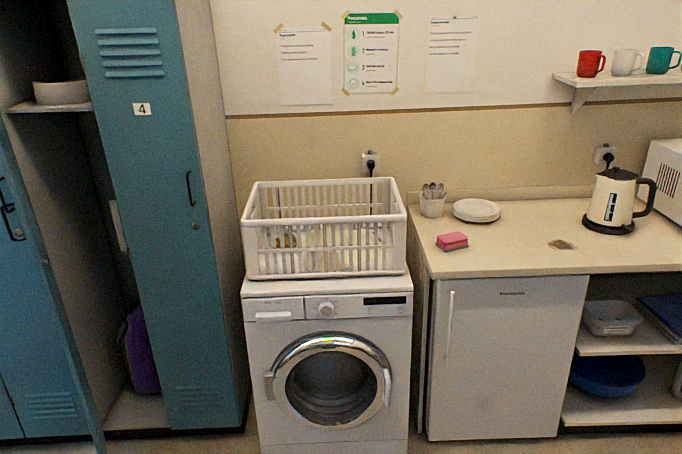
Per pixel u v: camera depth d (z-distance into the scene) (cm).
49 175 184.6
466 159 219.4
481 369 196.3
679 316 205.0
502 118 212.0
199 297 187.7
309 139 213.9
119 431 222.3
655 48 193.0
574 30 197.7
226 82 203.0
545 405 205.1
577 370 238.3
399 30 196.0
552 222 205.3
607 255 180.1
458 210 209.4
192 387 206.1
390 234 205.9
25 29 174.5
